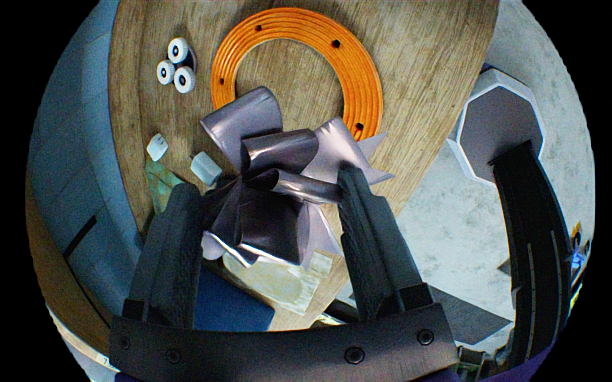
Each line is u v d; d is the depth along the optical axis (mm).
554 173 831
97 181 471
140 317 61
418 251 1561
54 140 263
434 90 261
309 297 617
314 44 269
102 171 479
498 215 1166
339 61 271
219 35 322
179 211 103
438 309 57
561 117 642
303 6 258
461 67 227
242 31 287
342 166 138
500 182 713
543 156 841
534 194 530
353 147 135
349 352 51
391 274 78
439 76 248
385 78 279
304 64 309
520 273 419
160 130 509
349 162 137
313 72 311
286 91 343
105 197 521
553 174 839
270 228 124
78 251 441
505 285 1381
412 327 54
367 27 249
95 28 215
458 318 1779
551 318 229
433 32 218
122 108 443
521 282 396
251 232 118
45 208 274
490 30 175
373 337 53
